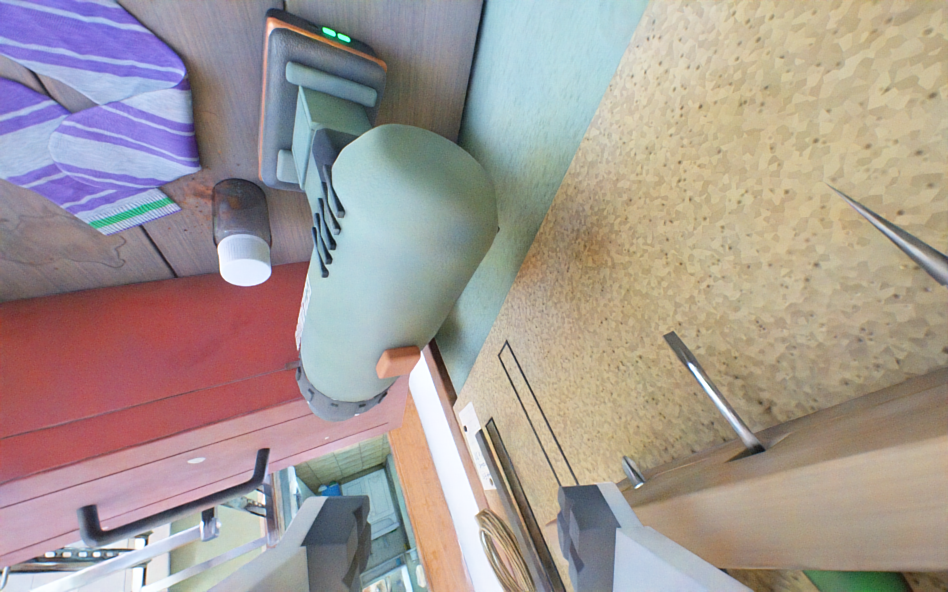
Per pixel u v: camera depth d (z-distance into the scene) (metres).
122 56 0.202
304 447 0.392
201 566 1.113
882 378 0.100
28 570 0.745
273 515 1.225
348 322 0.132
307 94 0.205
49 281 0.291
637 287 0.171
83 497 0.278
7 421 0.243
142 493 0.317
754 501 0.077
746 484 0.079
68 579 0.691
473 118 0.317
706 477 0.100
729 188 0.126
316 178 0.186
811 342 0.113
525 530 0.354
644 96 0.149
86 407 0.258
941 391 0.072
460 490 1.482
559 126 0.220
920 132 0.086
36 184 0.234
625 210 0.169
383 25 0.244
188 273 0.338
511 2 0.238
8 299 0.289
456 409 0.491
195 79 0.226
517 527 0.326
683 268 0.148
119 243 0.289
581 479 0.247
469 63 0.288
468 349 0.445
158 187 0.268
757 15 0.110
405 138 0.116
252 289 0.347
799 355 0.117
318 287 0.132
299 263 0.378
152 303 0.315
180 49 0.212
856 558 0.063
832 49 0.096
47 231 0.261
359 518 0.083
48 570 0.787
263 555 0.069
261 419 0.295
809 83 0.102
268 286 0.353
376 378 0.166
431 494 1.390
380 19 0.240
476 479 0.474
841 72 0.096
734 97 0.119
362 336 0.137
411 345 0.149
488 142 0.301
